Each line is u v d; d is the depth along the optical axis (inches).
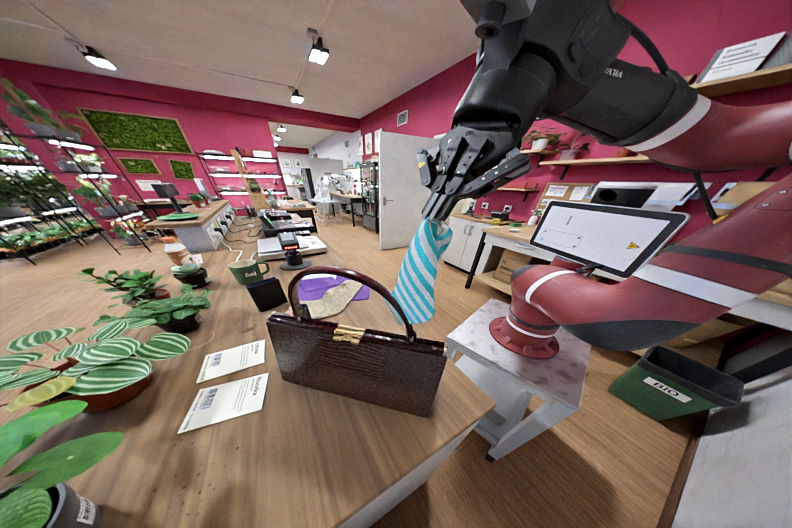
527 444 35.58
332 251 40.73
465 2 5.11
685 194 46.62
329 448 10.94
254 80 106.97
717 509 23.97
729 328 40.76
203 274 25.82
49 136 87.26
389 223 123.60
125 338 12.14
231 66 94.93
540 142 65.65
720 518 22.97
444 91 96.69
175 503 8.98
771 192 9.46
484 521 27.38
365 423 12.11
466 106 7.03
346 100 132.30
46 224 176.07
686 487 29.36
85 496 9.11
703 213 48.46
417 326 63.81
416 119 117.18
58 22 69.80
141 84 113.38
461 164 7.76
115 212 107.57
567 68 6.31
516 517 27.77
